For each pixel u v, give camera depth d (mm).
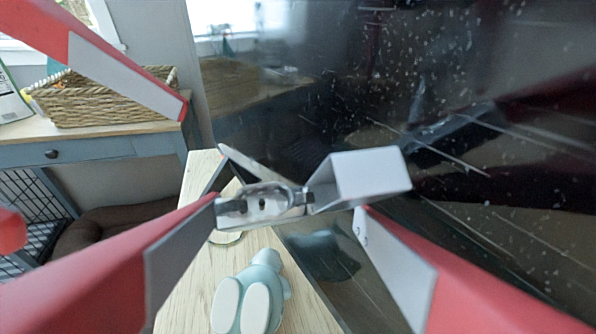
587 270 59
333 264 178
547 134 58
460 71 69
